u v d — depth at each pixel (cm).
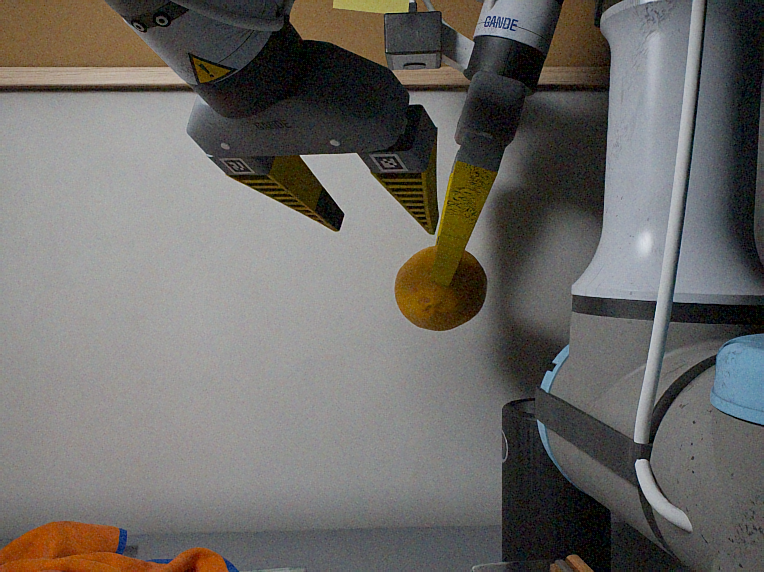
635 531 75.2
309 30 74.5
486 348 77.7
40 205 75.2
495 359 77.8
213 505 77.1
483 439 78.1
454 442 78.0
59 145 75.0
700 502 24.0
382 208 76.7
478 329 77.6
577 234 77.7
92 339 75.9
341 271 76.8
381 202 76.7
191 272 76.1
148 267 75.9
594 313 32.6
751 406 21.4
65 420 76.1
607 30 34.2
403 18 59.1
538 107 77.0
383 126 39.7
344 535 75.0
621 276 31.9
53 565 59.2
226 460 77.0
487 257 77.4
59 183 75.2
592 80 75.3
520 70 59.4
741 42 31.1
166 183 75.6
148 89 75.2
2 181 74.9
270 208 76.2
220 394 76.7
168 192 75.7
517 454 58.6
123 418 76.4
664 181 31.5
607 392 31.8
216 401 76.7
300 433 77.2
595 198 77.6
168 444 76.7
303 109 38.9
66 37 73.5
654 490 25.9
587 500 57.2
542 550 57.5
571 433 33.4
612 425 30.4
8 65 73.3
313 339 76.9
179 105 75.4
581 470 33.8
